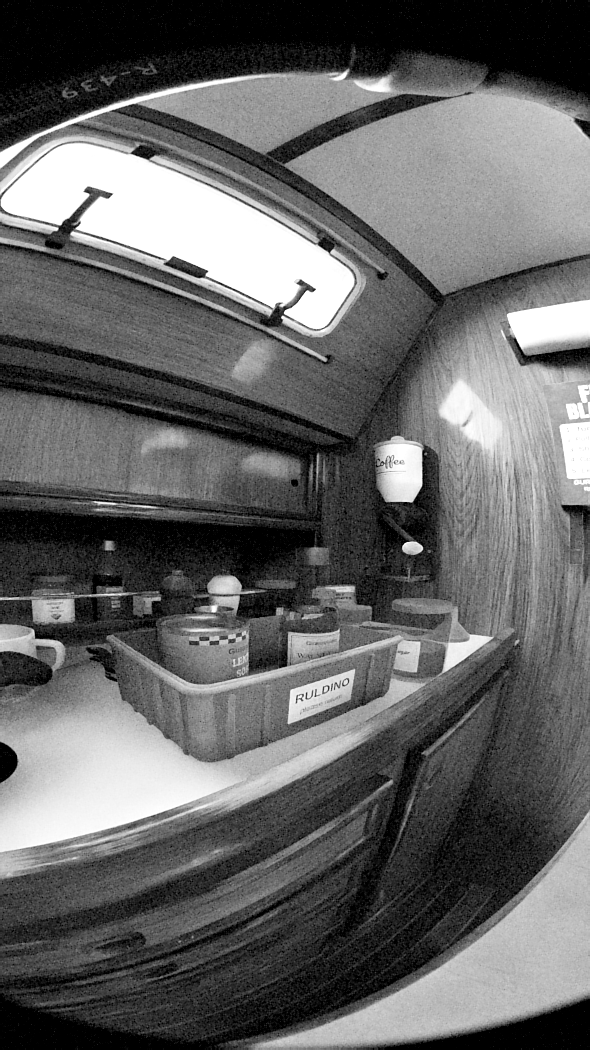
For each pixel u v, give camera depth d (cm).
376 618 77.1
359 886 28.9
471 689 36.7
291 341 54.3
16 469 42.9
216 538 101.2
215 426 64.5
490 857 48.2
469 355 62.7
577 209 25.7
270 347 54.3
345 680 29.9
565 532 52.8
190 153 18.8
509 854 45.7
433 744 31.0
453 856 54.1
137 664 26.7
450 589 66.6
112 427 52.8
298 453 84.8
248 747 23.1
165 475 61.4
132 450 56.7
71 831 11.6
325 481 87.8
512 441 58.7
